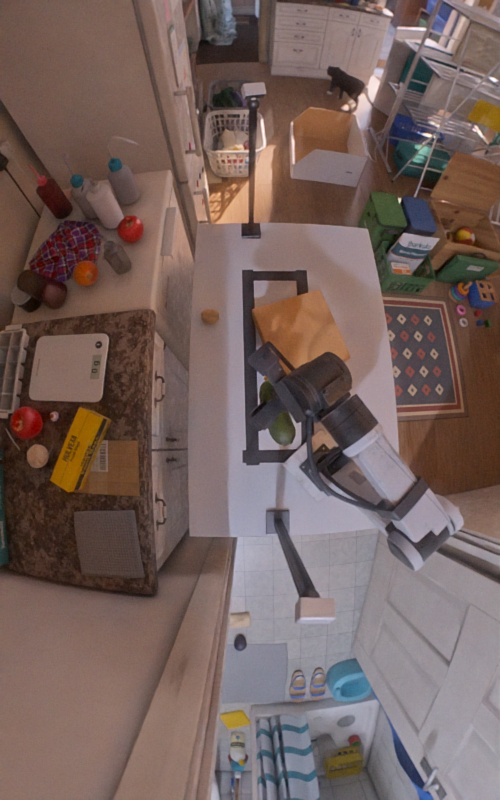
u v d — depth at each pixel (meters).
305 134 1.932
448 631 0.711
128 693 0.280
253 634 1.364
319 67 2.014
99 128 0.726
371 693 1.238
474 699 0.461
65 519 0.617
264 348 0.467
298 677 1.291
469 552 0.778
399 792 0.650
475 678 0.502
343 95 2.121
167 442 0.888
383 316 0.822
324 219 1.792
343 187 1.851
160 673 0.335
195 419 0.772
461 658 0.595
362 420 0.334
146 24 0.406
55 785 0.112
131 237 0.760
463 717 0.455
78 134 0.728
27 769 0.119
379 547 1.400
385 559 1.302
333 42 1.699
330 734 1.152
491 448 1.532
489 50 0.750
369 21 1.403
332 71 1.853
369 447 0.338
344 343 0.757
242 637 1.328
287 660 1.329
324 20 1.470
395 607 1.089
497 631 0.517
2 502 0.607
